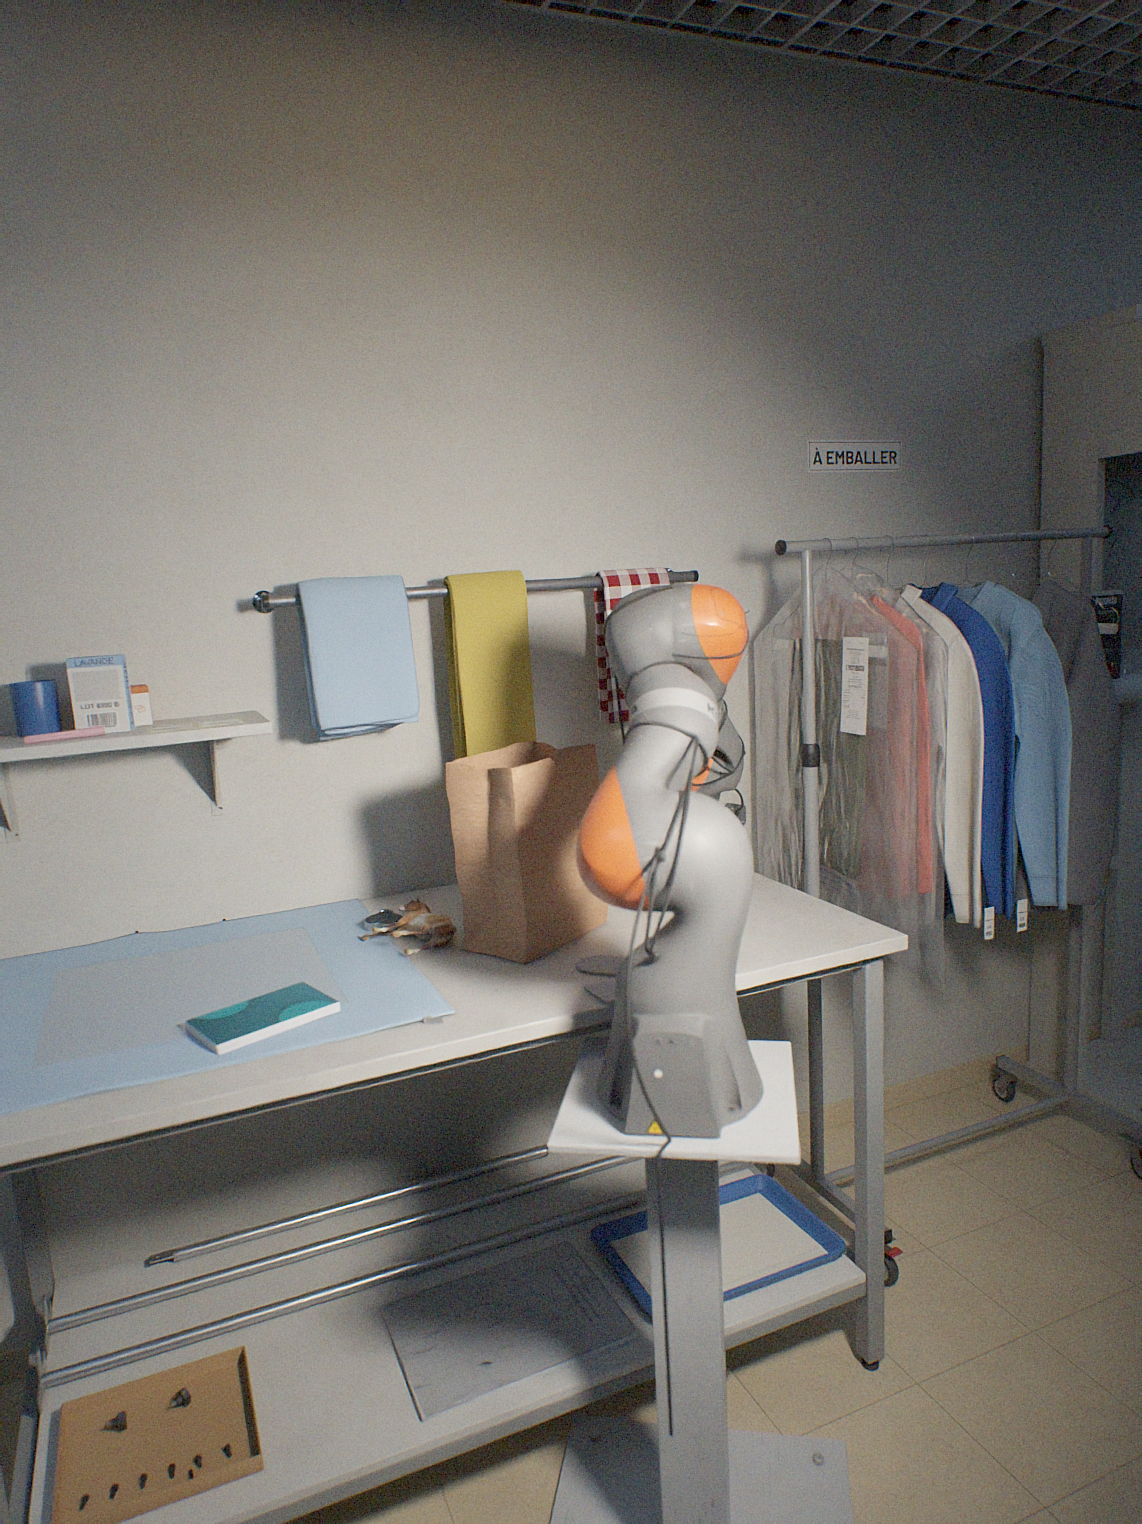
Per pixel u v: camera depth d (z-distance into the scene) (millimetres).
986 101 2592
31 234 1827
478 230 2137
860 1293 1933
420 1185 2280
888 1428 1839
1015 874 2318
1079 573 2721
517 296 2189
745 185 2362
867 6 2197
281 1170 2252
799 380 2490
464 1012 1592
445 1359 1763
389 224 2066
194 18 1880
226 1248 2127
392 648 2017
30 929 1985
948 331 2643
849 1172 2429
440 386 2151
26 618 1909
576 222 2217
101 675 1831
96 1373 1795
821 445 2537
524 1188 2246
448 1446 1624
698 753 1471
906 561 2692
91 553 1937
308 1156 2272
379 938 1958
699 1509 1540
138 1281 2038
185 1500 1525
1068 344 2665
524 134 2147
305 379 2044
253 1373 1773
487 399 2194
